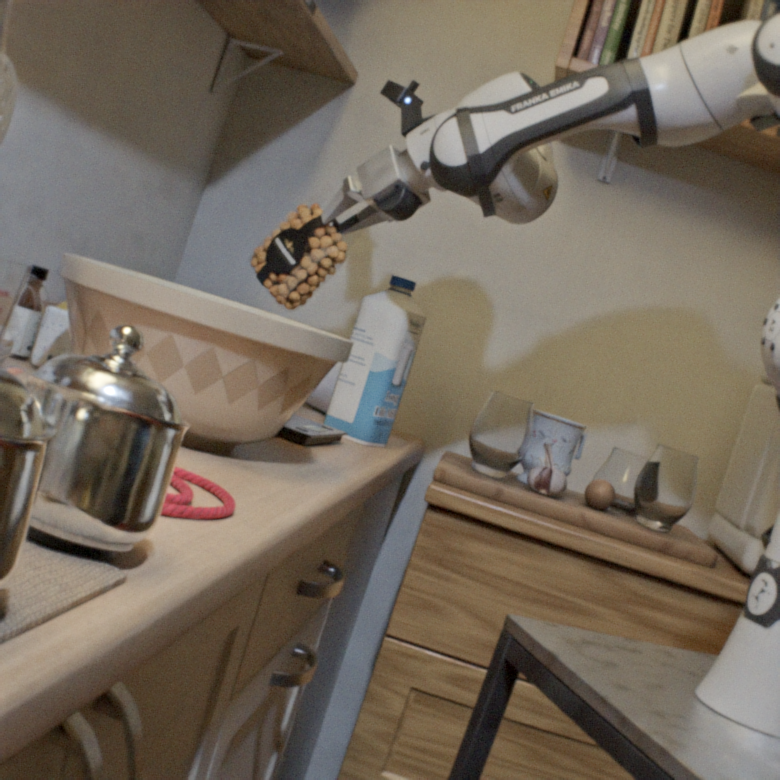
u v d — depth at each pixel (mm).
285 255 1447
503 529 1415
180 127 1683
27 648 398
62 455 512
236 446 1097
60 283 1446
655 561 1375
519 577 1412
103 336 942
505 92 1281
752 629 920
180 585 566
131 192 1583
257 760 1232
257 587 871
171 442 544
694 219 1785
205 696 825
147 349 927
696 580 1368
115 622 472
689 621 1385
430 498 1410
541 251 1818
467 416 1838
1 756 362
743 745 825
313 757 1880
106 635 458
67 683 415
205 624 725
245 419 978
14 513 382
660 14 1600
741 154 1723
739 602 1387
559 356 1817
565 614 1405
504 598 1415
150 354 928
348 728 1871
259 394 967
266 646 1006
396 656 1434
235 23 1634
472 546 1419
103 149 1437
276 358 950
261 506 834
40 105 1222
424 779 1437
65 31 1212
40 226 1332
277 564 808
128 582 530
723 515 1645
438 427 1844
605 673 946
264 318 922
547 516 1440
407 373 1505
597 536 1401
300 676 1111
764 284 1771
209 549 650
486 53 1824
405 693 1433
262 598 908
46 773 479
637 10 1790
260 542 734
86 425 514
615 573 1396
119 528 527
